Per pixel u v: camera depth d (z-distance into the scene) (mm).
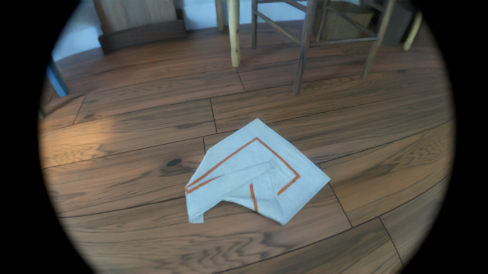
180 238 412
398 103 727
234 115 674
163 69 880
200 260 383
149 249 392
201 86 788
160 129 630
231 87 783
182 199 474
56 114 685
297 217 445
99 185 490
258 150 573
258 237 416
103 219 429
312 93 758
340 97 744
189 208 446
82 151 565
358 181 505
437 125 646
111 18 928
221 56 956
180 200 472
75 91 786
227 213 452
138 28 980
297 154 564
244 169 519
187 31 1187
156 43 1068
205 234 420
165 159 552
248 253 394
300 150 575
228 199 460
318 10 1063
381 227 420
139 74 857
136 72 869
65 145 579
